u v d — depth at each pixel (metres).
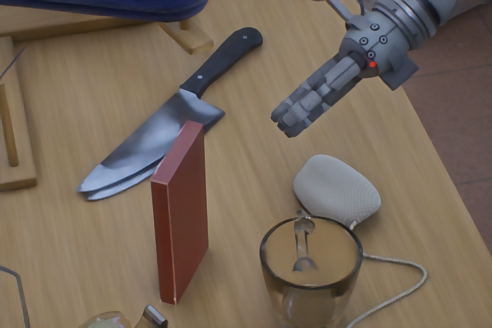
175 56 1.464
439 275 1.211
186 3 1.314
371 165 1.325
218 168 1.324
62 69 1.449
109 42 1.485
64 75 1.441
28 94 1.417
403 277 1.209
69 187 1.306
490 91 2.622
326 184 1.255
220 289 1.201
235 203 1.286
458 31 2.774
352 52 1.150
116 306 1.187
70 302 1.191
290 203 1.285
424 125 2.546
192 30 1.348
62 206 1.285
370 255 1.226
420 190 1.296
